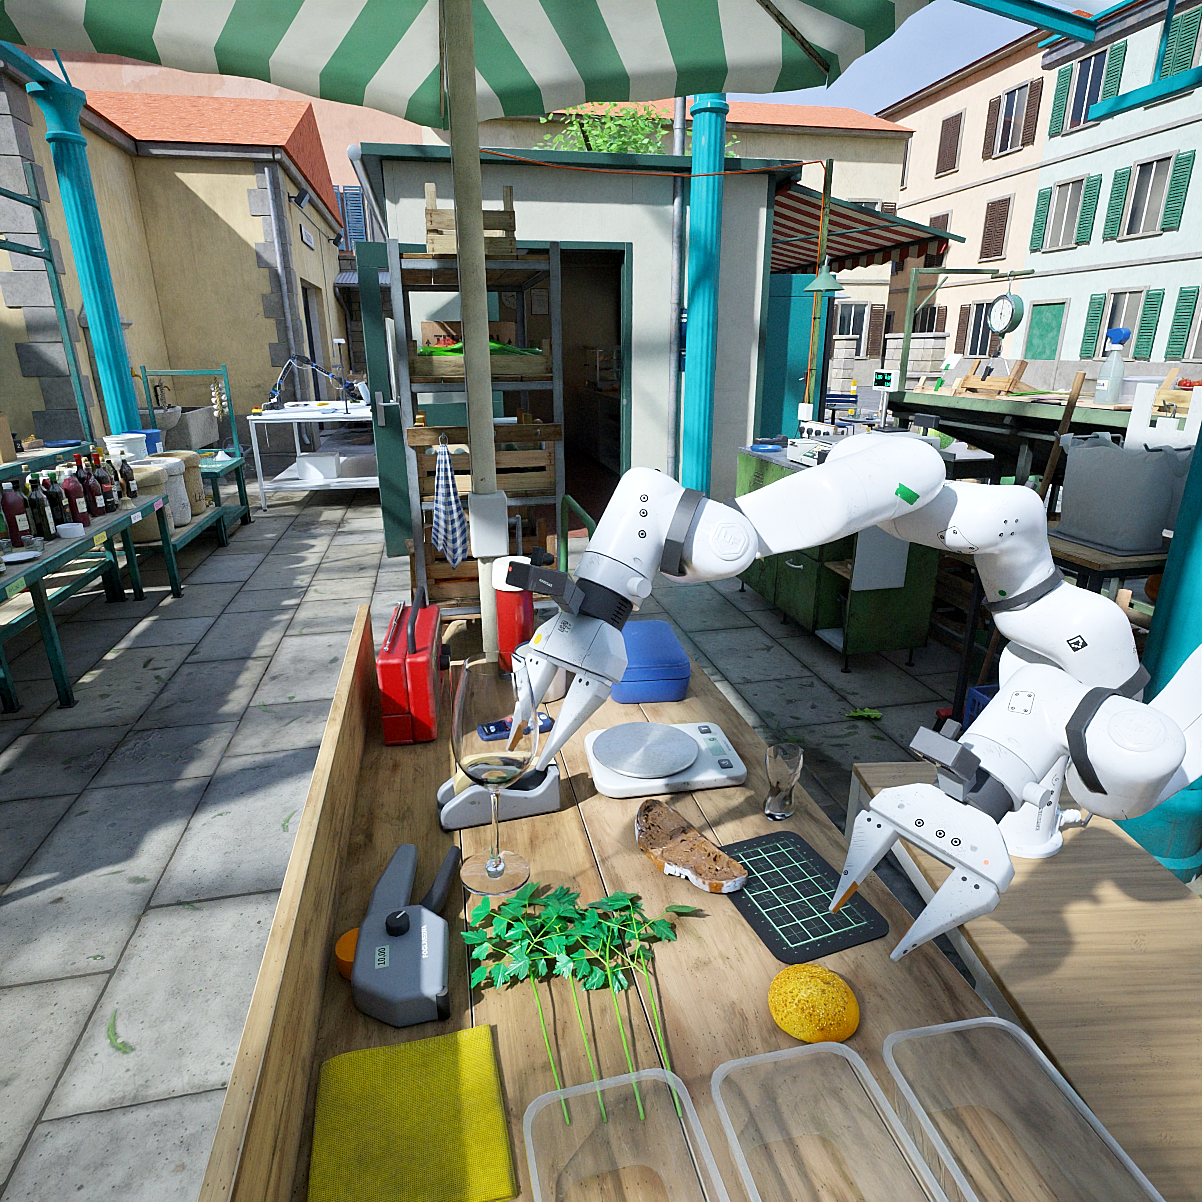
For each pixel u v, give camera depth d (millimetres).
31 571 2861
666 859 833
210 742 2844
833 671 3412
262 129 10147
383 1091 585
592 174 5039
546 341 2583
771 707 3079
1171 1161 671
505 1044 630
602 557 723
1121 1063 762
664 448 5745
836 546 3460
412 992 638
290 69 1996
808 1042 629
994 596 963
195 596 4526
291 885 627
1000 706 707
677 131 5043
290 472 7562
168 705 3143
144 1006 1703
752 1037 634
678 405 5661
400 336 2433
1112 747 639
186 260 9750
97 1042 1616
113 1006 1704
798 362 5889
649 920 758
